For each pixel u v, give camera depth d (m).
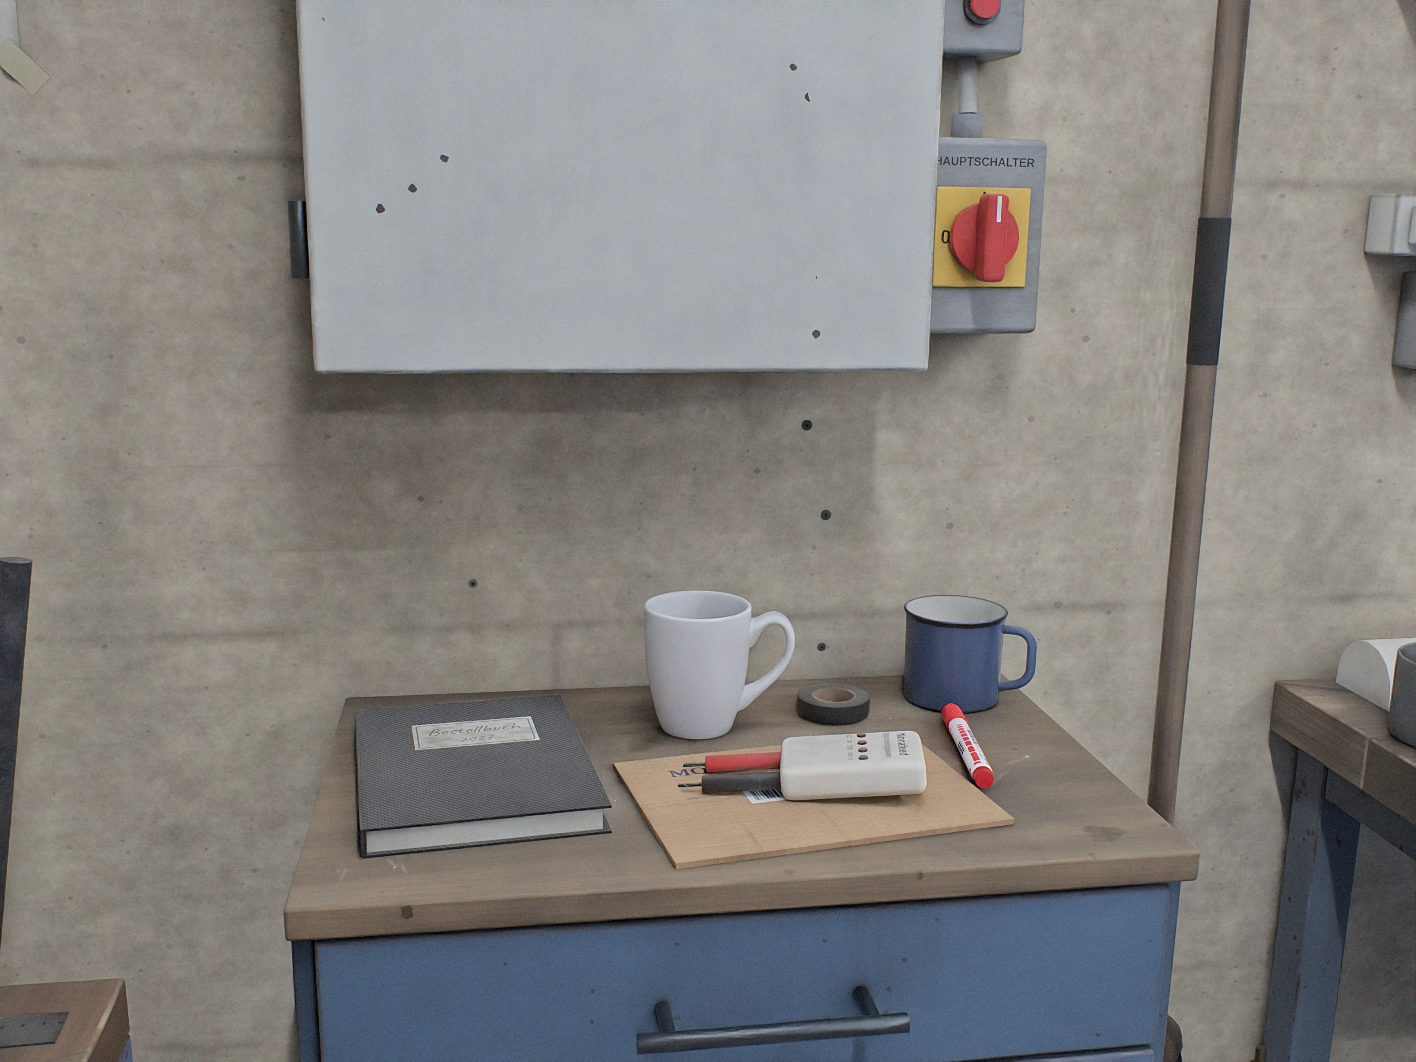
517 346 0.931
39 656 1.112
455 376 1.115
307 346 1.091
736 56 0.911
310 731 1.162
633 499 1.161
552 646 1.179
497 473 1.138
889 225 0.953
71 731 1.130
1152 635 1.267
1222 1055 1.386
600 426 1.143
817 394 1.166
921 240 0.959
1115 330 1.195
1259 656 1.290
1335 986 1.304
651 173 0.919
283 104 1.049
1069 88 1.141
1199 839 1.325
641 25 0.897
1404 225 1.173
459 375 1.115
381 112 0.884
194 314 1.072
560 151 0.907
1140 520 1.239
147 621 1.120
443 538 1.143
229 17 1.029
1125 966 0.908
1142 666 1.273
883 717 1.125
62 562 1.099
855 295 0.960
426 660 1.164
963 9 1.055
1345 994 1.394
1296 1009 1.303
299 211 0.892
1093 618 1.254
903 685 1.202
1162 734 1.220
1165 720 1.216
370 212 0.897
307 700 1.155
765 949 0.862
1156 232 1.181
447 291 0.916
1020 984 0.898
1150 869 0.889
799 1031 0.830
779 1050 0.880
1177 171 1.172
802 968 0.869
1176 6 1.140
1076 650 1.258
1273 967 1.338
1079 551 1.237
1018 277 1.079
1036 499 1.219
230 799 1.164
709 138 0.920
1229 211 1.119
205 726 1.147
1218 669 1.286
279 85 1.045
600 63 0.899
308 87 0.874
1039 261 1.084
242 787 1.163
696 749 1.052
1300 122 1.179
